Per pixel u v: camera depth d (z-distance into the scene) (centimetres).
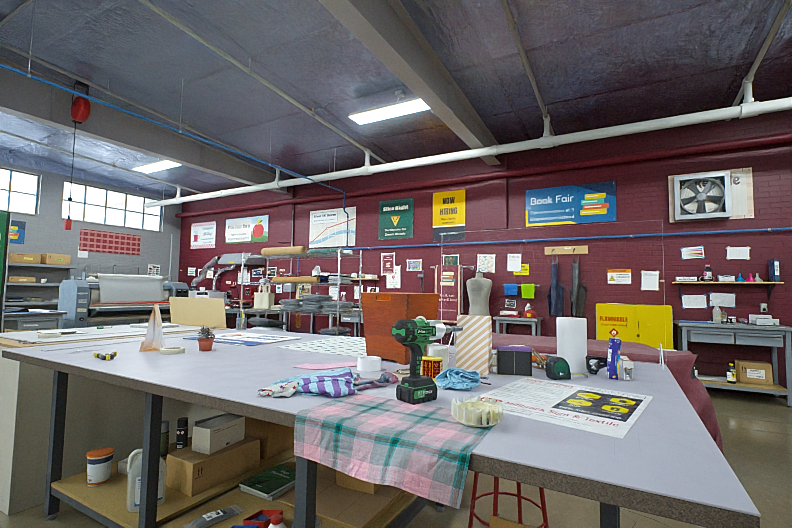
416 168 760.9
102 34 437.8
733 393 511.3
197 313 360.3
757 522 63.3
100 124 588.2
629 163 588.2
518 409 117.2
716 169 537.7
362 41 348.3
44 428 229.8
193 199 905.1
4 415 225.9
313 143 701.0
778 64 435.7
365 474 93.2
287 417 112.2
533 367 181.5
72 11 404.7
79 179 904.3
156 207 1065.4
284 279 552.9
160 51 462.9
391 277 771.8
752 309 510.5
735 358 515.5
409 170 768.0
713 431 286.1
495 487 175.7
